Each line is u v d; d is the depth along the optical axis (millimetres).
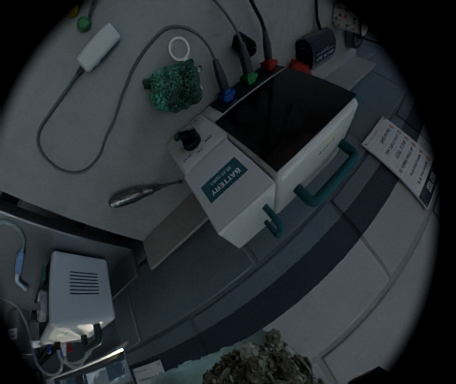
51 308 175
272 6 145
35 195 162
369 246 204
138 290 419
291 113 160
